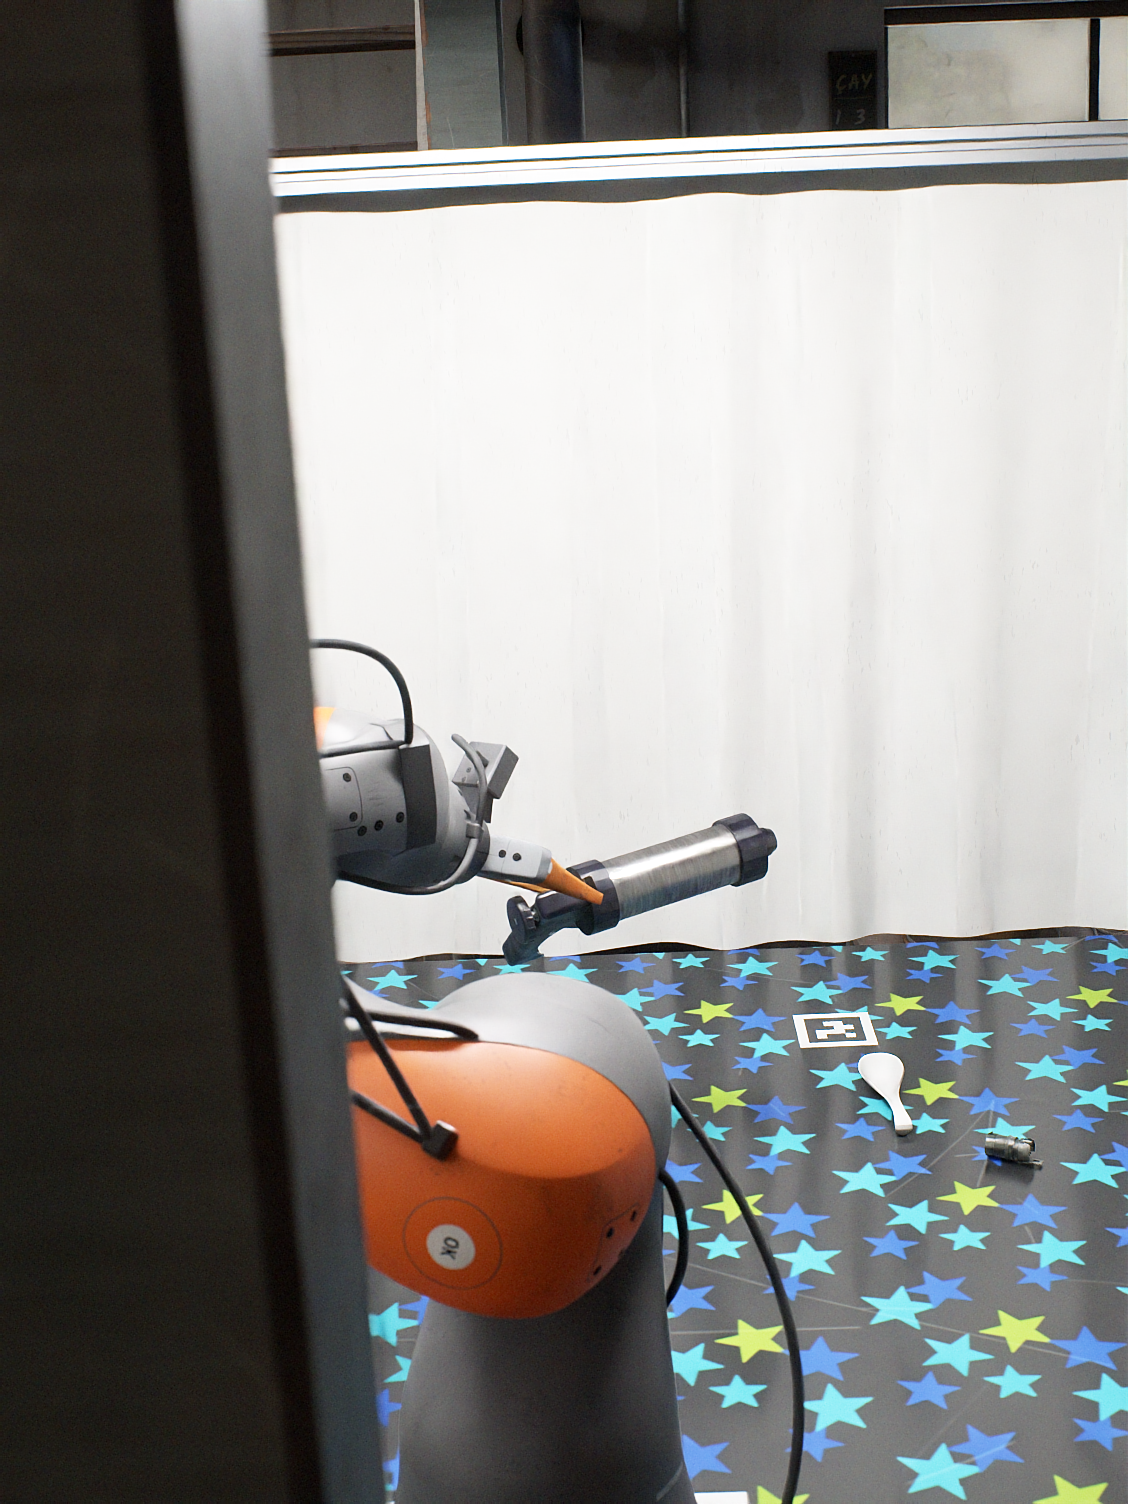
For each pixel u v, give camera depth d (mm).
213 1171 348
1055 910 2357
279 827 358
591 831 2317
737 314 2142
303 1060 374
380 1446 466
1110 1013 2123
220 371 318
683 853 1785
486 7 2401
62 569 317
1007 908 2351
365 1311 451
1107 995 2168
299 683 393
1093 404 2175
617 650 2266
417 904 2351
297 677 390
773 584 2238
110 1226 351
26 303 305
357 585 2232
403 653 2263
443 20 2405
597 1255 1038
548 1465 1111
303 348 2157
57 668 321
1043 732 2289
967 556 2217
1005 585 2233
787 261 2131
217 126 324
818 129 4879
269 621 358
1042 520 2216
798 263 2130
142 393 309
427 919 2360
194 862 331
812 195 2107
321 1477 373
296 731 385
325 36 3659
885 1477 1398
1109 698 2270
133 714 324
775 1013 2166
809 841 2323
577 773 2293
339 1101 423
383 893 2337
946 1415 1463
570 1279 1033
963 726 2273
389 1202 1024
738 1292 1638
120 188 300
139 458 312
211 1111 345
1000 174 2099
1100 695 2272
